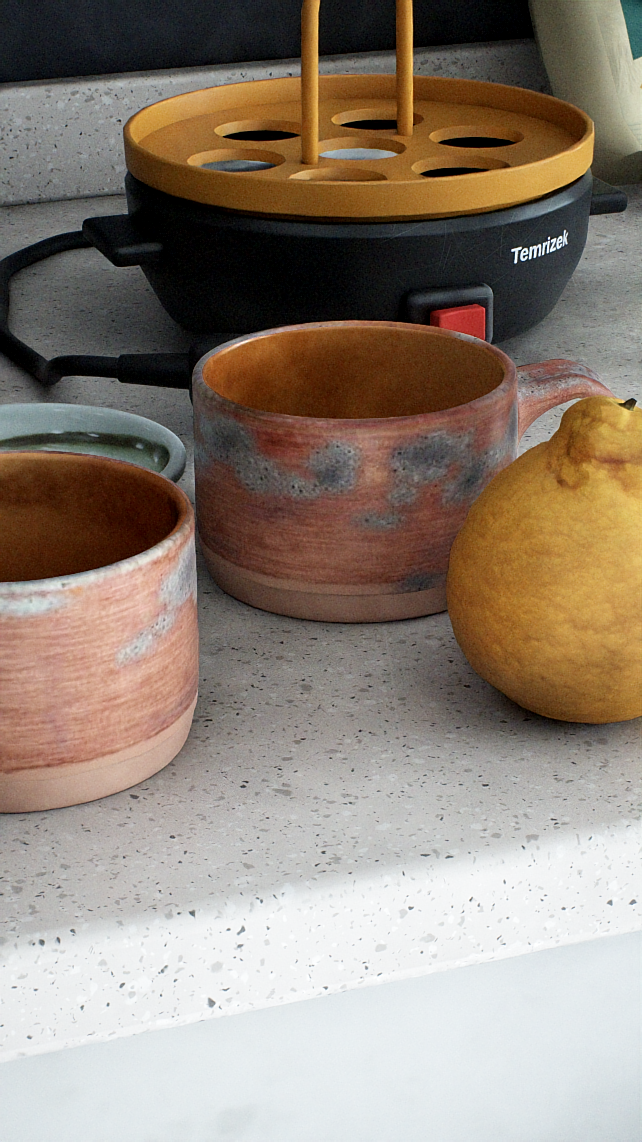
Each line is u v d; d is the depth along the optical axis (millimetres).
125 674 601
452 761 629
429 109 985
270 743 638
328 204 853
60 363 851
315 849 589
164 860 585
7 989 554
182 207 882
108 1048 593
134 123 934
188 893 571
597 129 1082
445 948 591
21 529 667
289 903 572
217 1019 600
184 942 565
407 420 681
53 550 669
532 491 625
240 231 866
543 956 627
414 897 582
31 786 601
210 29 1132
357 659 683
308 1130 621
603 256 1031
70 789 605
